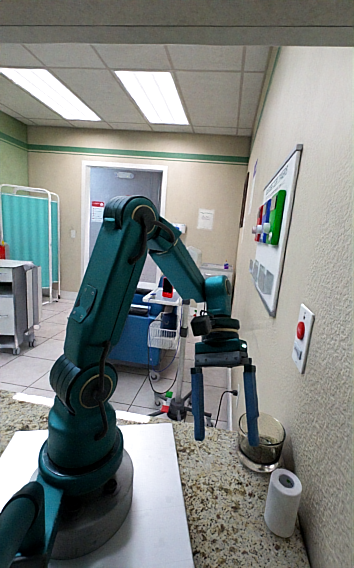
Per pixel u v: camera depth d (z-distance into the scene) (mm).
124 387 2213
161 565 331
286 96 1044
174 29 166
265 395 786
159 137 3856
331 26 153
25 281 2432
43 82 2760
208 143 3780
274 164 1156
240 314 2039
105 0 148
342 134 429
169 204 4011
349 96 419
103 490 368
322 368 401
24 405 602
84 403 323
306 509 399
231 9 146
